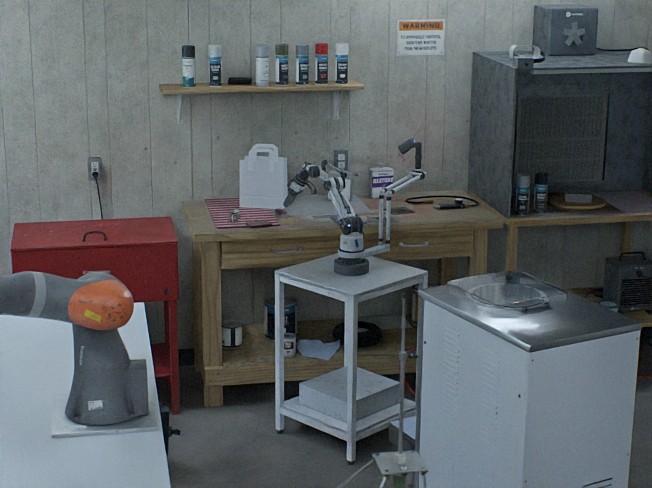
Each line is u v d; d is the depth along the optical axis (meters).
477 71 6.324
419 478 4.566
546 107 6.384
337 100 6.312
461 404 4.251
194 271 6.306
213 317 5.900
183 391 6.200
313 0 6.157
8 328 4.628
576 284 6.869
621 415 4.135
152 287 5.715
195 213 6.048
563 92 6.370
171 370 5.856
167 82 6.123
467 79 6.425
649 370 6.519
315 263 5.622
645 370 6.518
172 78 6.123
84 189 6.185
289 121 6.298
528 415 3.931
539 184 6.038
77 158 6.137
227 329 6.131
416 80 6.372
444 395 4.341
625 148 6.527
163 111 6.158
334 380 5.689
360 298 5.224
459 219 5.970
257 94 6.228
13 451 3.607
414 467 2.915
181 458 5.462
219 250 5.817
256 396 6.144
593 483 4.398
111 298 3.657
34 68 5.979
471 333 4.142
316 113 6.315
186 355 6.523
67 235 5.747
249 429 5.764
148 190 6.250
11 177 6.098
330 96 6.305
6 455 3.581
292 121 6.301
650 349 6.822
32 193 6.139
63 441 3.675
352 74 6.297
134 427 3.742
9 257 6.203
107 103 6.093
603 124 6.472
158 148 6.203
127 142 6.164
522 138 6.404
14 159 6.077
